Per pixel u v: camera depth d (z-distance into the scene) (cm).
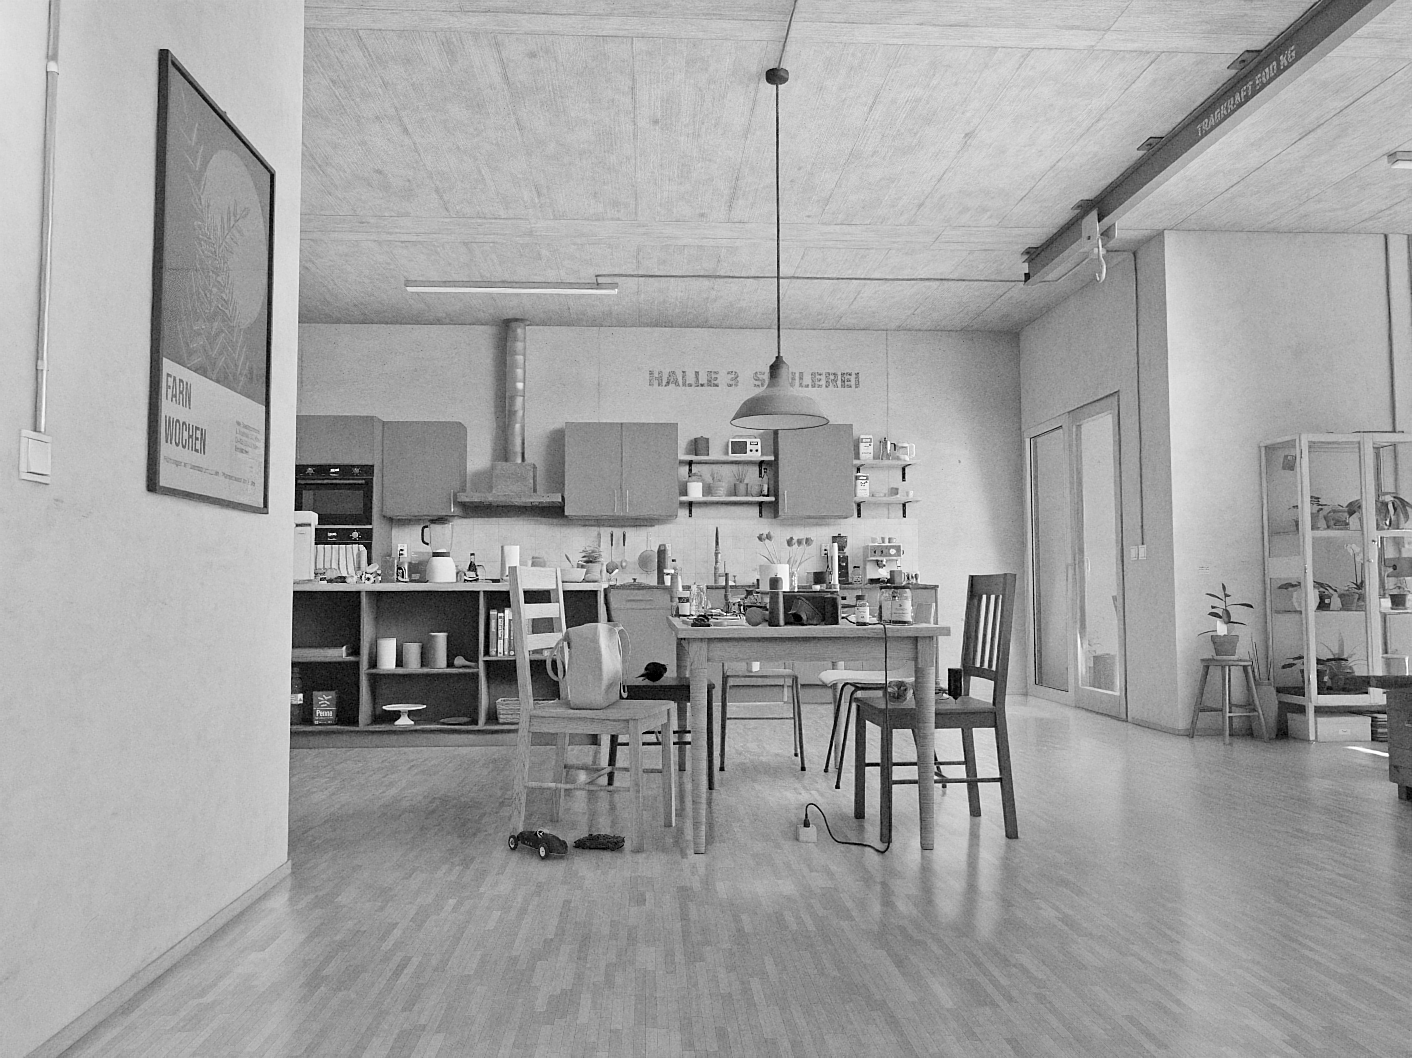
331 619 617.0
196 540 260.2
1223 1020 212.2
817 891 304.5
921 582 883.7
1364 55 438.4
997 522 890.5
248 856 294.3
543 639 387.9
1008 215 623.3
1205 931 267.6
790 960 247.5
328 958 249.9
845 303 812.1
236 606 285.7
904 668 506.5
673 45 428.5
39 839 192.9
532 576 386.2
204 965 245.4
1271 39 425.5
